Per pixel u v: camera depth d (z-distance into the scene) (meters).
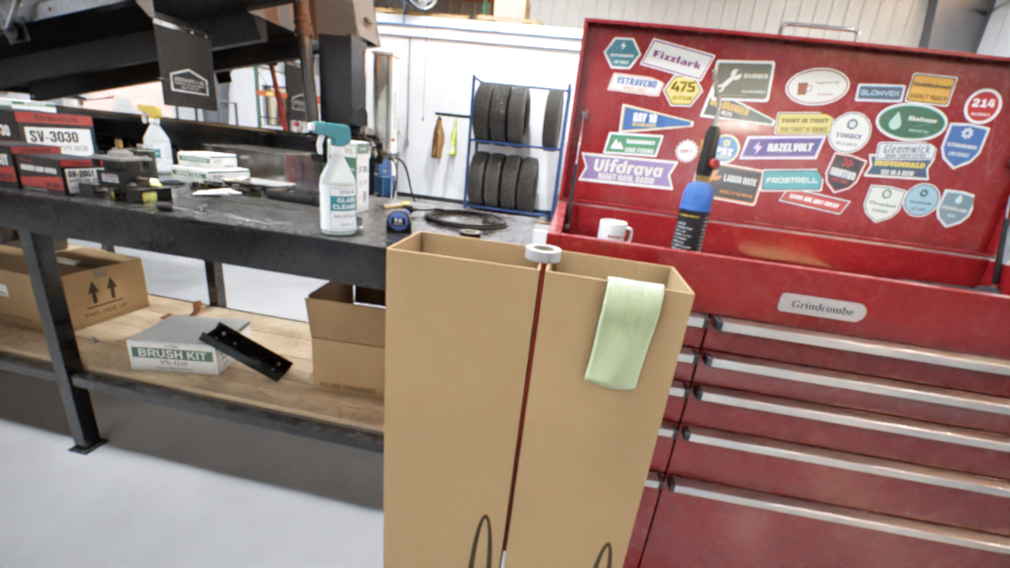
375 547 1.240
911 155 1.236
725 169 1.323
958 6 7.675
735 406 0.895
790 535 0.969
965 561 0.921
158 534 1.195
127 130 4.782
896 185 1.262
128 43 4.440
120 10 3.816
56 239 2.741
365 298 1.648
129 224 1.093
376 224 1.234
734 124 1.286
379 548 1.238
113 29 4.231
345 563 1.182
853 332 0.810
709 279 0.823
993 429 0.825
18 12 3.733
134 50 4.467
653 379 0.664
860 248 1.283
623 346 0.637
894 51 1.166
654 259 0.828
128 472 1.386
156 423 1.620
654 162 1.349
